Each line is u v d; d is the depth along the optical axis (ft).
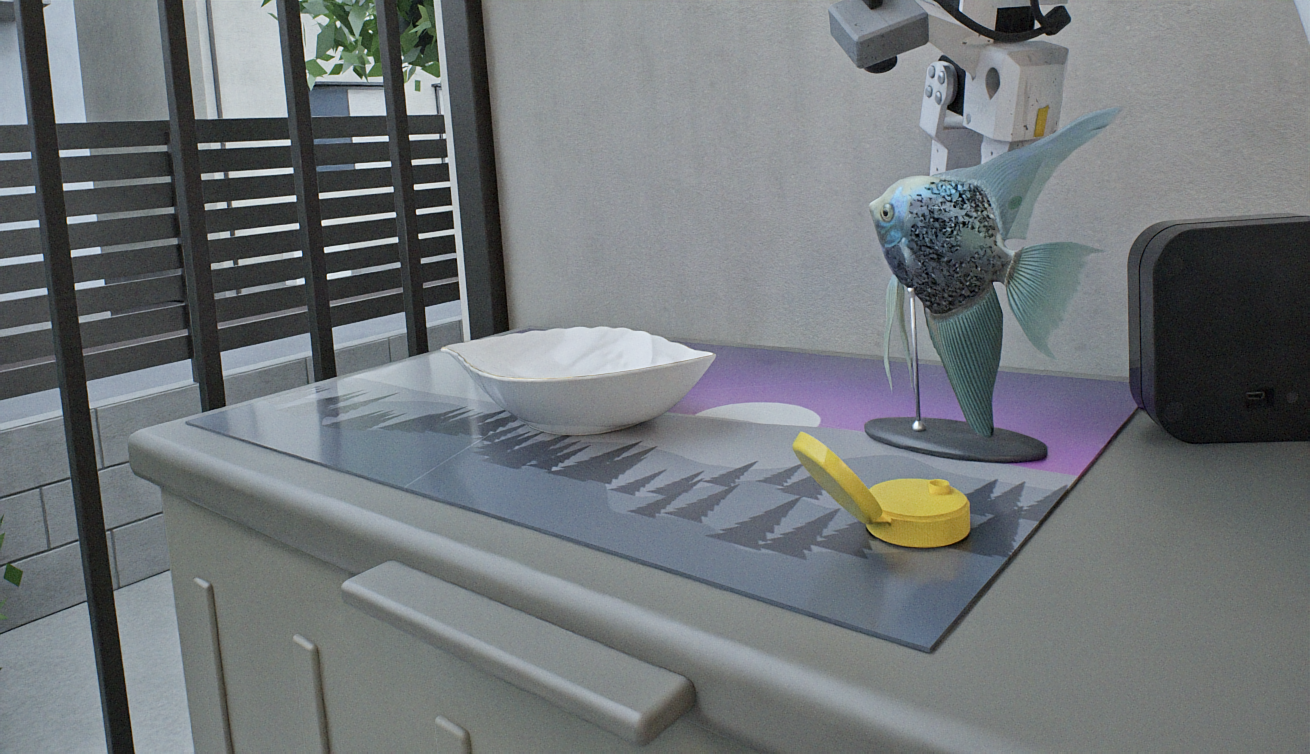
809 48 2.307
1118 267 1.886
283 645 1.743
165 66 2.415
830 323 2.352
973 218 1.442
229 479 1.741
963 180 1.456
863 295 2.281
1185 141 1.780
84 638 9.292
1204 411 1.413
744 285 2.520
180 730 7.540
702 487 1.407
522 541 1.282
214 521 1.897
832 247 2.324
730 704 0.956
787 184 2.393
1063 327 1.973
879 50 1.378
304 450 1.801
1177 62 1.774
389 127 2.942
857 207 2.266
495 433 1.795
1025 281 1.404
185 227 2.439
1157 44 1.794
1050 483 1.309
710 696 0.974
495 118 3.149
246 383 11.584
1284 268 1.368
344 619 1.571
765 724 0.928
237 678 1.910
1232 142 1.727
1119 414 1.584
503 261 3.204
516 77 3.054
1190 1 1.748
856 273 2.287
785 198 2.401
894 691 0.861
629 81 2.721
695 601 1.067
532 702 1.245
